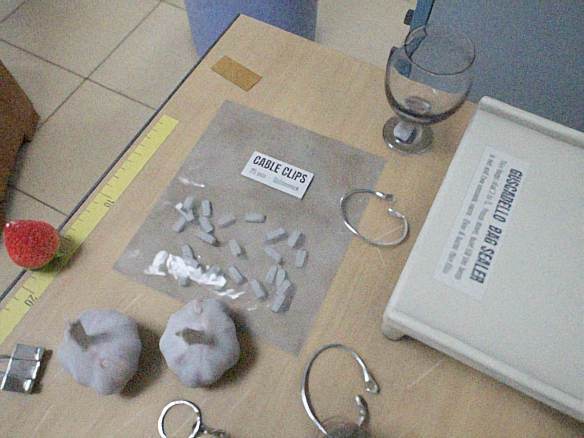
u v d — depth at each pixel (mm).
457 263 301
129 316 357
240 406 329
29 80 1581
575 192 326
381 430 324
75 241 383
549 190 327
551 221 316
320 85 462
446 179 331
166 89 1573
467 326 283
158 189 407
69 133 1486
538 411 331
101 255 379
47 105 1535
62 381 335
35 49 1645
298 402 331
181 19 1722
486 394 336
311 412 328
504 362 266
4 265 1286
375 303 364
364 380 334
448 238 309
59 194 1387
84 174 1420
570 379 270
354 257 381
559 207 321
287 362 343
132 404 329
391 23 1729
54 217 1353
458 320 285
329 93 458
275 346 348
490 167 334
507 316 286
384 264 379
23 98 1413
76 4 1749
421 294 292
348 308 362
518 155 339
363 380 339
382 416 328
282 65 473
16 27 1691
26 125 1431
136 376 337
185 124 438
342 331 354
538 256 304
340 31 1707
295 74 468
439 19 510
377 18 1740
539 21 460
